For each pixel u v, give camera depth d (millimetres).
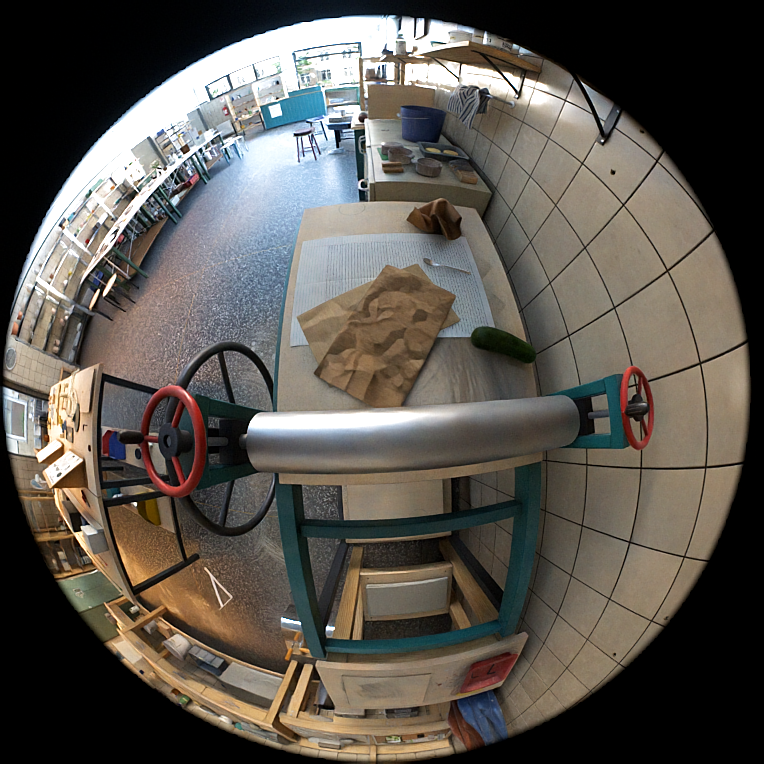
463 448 257
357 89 2353
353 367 396
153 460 1016
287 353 406
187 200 1981
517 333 412
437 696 207
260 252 1551
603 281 256
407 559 1102
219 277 1514
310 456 256
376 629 972
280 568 1080
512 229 512
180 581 974
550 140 185
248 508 1162
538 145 232
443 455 259
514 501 421
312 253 455
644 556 105
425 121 484
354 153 1960
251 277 1495
